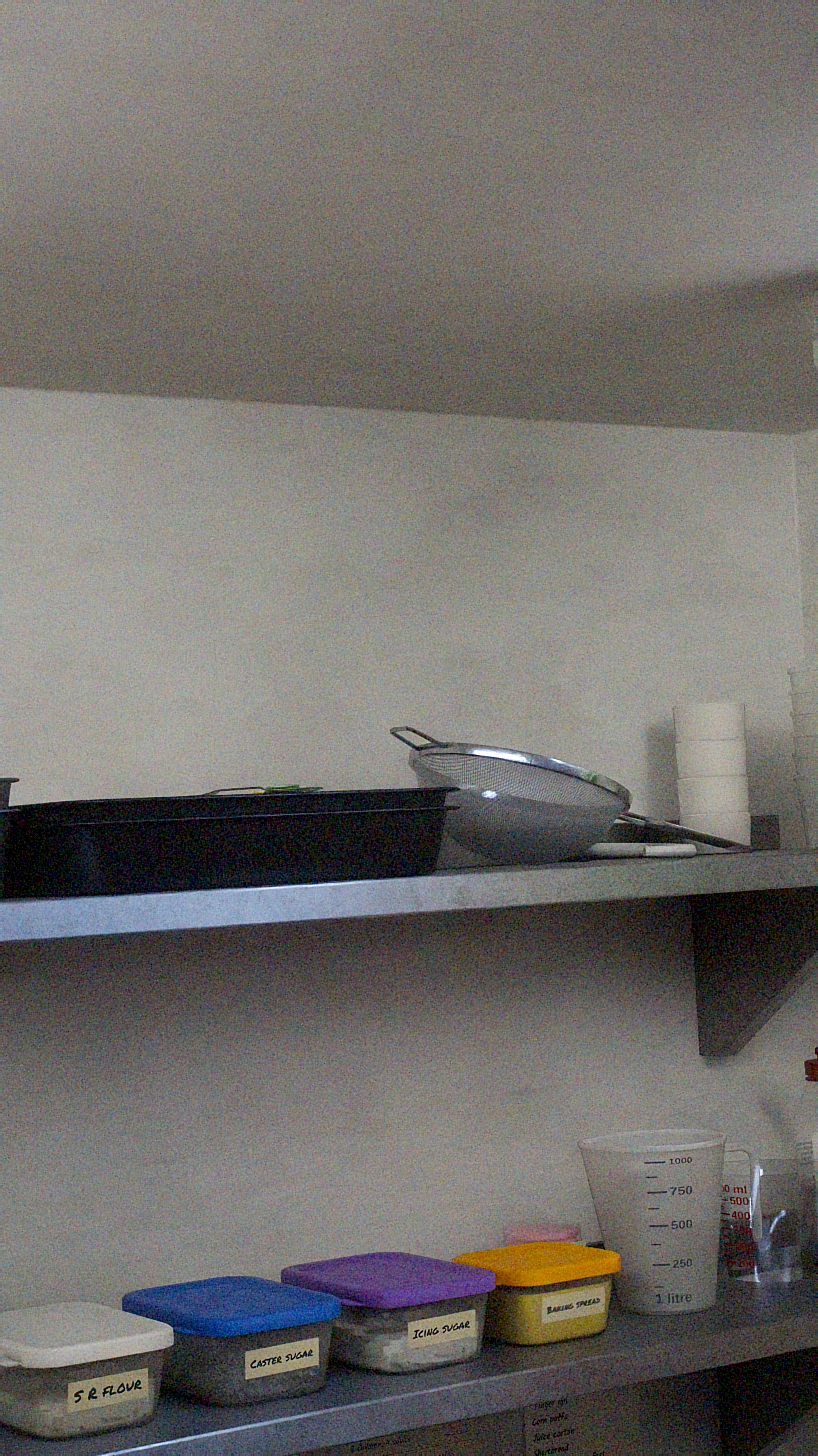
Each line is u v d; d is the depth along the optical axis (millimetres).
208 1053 2176
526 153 1467
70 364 2030
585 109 1383
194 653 2194
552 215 1618
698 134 1445
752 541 2560
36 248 1636
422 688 2324
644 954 2448
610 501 2462
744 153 1491
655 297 1886
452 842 2315
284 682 2243
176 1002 2162
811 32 1267
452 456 2360
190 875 1879
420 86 1325
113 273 1718
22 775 2096
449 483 2357
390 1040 2280
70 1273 2091
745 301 1917
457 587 2354
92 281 1739
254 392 2198
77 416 2146
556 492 2426
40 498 2122
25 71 1266
